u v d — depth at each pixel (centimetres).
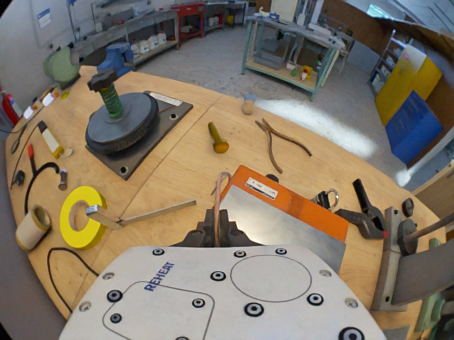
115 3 132.8
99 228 23.8
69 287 17.0
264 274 5.2
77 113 41.6
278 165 37.5
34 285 11.1
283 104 198.9
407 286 16.3
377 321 18.0
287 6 163.1
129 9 150.6
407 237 21.9
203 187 32.9
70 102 45.1
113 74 23.1
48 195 25.7
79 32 113.3
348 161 40.9
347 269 25.9
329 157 40.7
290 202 24.9
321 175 37.3
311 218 23.7
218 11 304.3
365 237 28.8
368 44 345.8
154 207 29.6
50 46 81.8
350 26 334.9
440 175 49.7
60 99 46.6
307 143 42.2
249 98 41.1
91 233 22.8
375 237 27.1
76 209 25.6
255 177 26.5
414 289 13.8
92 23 125.4
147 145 35.4
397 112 182.2
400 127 170.1
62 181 26.8
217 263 6.0
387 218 31.2
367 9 385.0
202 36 323.5
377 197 35.7
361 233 29.7
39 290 11.6
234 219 21.0
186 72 222.1
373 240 29.3
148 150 34.8
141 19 158.1
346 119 205.6
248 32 172.1
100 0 100.2
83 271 20.1
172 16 205.5
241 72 227.5
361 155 170.9
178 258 6.2
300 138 42.9
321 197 28.5
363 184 37.4
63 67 40.1
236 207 21.8
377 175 39.8
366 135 194.9
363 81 330.5
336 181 36.9
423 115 116.2
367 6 370.5
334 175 37.8
